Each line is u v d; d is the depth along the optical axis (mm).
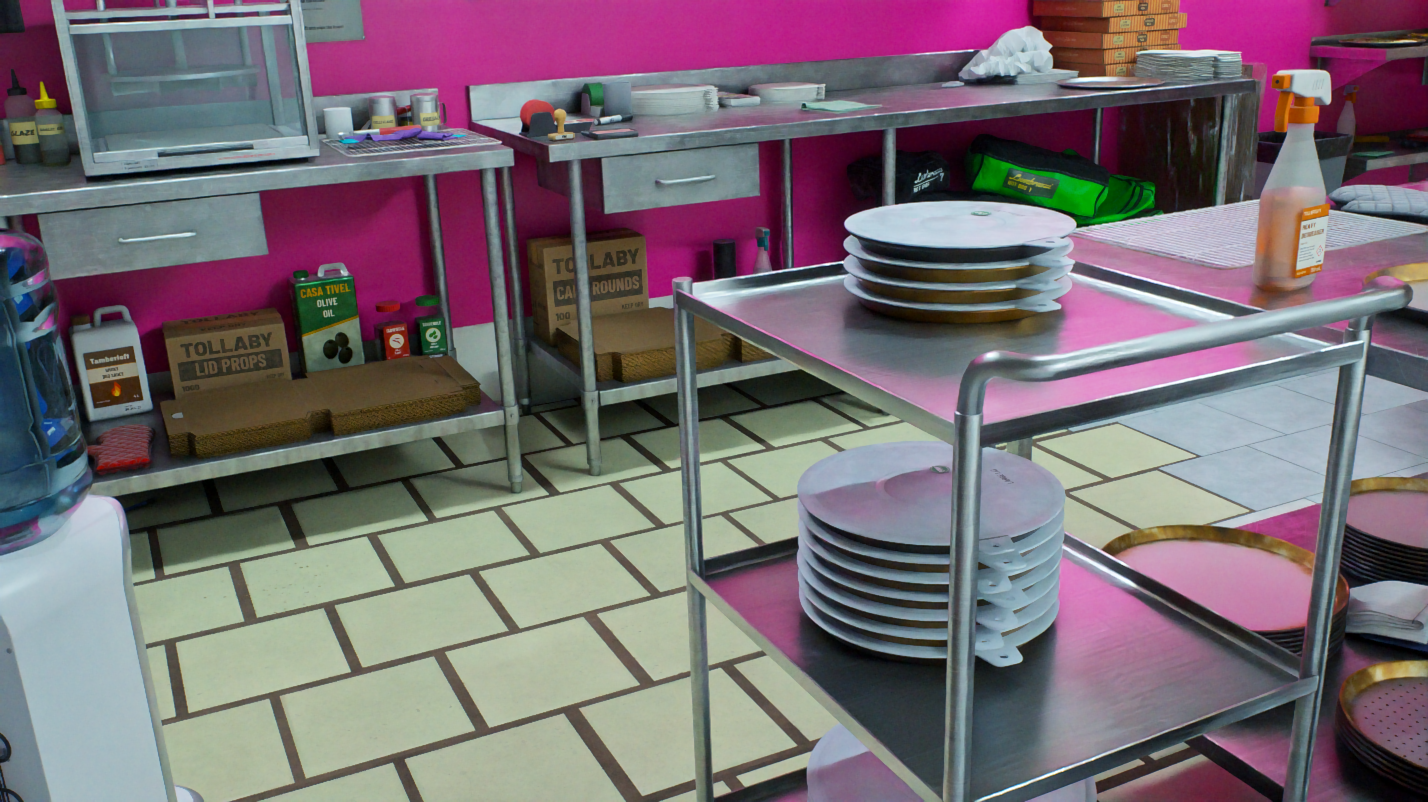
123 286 3434
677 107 3676
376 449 3730
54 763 1286
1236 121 4432
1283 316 1111
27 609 1245
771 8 4050
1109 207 4377
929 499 1508
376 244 3704
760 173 4197
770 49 4088
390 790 2161
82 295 3395
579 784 2159
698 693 1737
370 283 3727
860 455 1650
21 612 1239
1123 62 4272
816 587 1507
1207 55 4050
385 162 2965
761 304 1550
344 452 3128
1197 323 1408
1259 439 3572
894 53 4296
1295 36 5095
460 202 3779
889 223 1517
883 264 1445
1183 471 3370
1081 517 3116
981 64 4209
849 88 4229
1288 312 1116
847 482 1566
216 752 2285
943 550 1412
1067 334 1384
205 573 2981
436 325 3676
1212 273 1665
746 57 4059
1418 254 1728
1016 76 4212
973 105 3662
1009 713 1367
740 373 3578
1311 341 1325
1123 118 4768
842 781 1654
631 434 3781
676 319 1569
